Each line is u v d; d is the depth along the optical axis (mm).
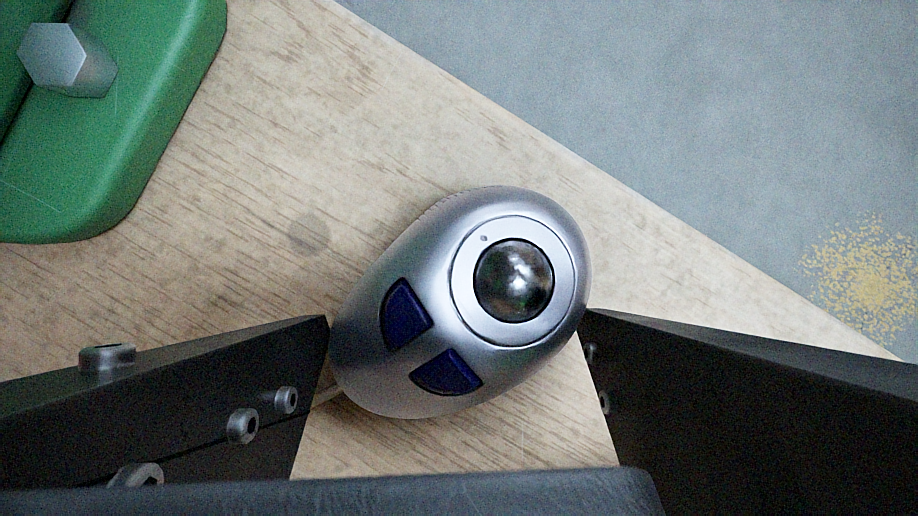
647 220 133
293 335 96
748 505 53
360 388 106
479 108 129
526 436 139
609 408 95
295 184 131
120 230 131
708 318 136
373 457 139
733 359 56
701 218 1035
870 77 1009
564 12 987
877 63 1006
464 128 130
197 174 130
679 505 70
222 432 66
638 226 133
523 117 1008
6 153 113
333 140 130
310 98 128
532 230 98
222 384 66
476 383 95
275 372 86
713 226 1037
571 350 136
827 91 1010
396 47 128
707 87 1007
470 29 989
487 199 101
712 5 990
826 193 1033
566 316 100
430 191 131
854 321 1063
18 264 132
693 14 991
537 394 138
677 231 133
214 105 128
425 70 128
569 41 994
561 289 99
